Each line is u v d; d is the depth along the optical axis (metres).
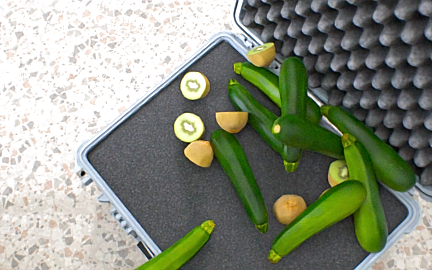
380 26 0.685
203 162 0.785
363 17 0.669
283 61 0.783
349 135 0.725
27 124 1.067
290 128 0.669
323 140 0.706
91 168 0.844
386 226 0.721
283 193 0.800
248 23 0.862
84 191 0.999
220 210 0.801
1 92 1.102
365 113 0.783
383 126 0.770
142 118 0.874
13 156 1.043
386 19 0.646
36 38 1.144
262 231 0.766
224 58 0.900
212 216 0.799
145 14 1.135
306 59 0.812
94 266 0.943
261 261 0.766
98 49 1.115
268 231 0.781
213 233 0.789
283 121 0.673
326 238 0.768
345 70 0.763
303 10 0.746
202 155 0.780
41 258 0.959
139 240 0.839
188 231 0.795
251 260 0.768
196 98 0.842
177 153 0.844
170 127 0.863
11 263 0.962
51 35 1.142
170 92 0.887
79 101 1.073
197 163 0.781
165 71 1.077
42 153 1.038
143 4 1.146
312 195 0.794
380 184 0.789
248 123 0.850
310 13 0.758
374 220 0.709
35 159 1.035
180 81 0.893
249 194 0.763
